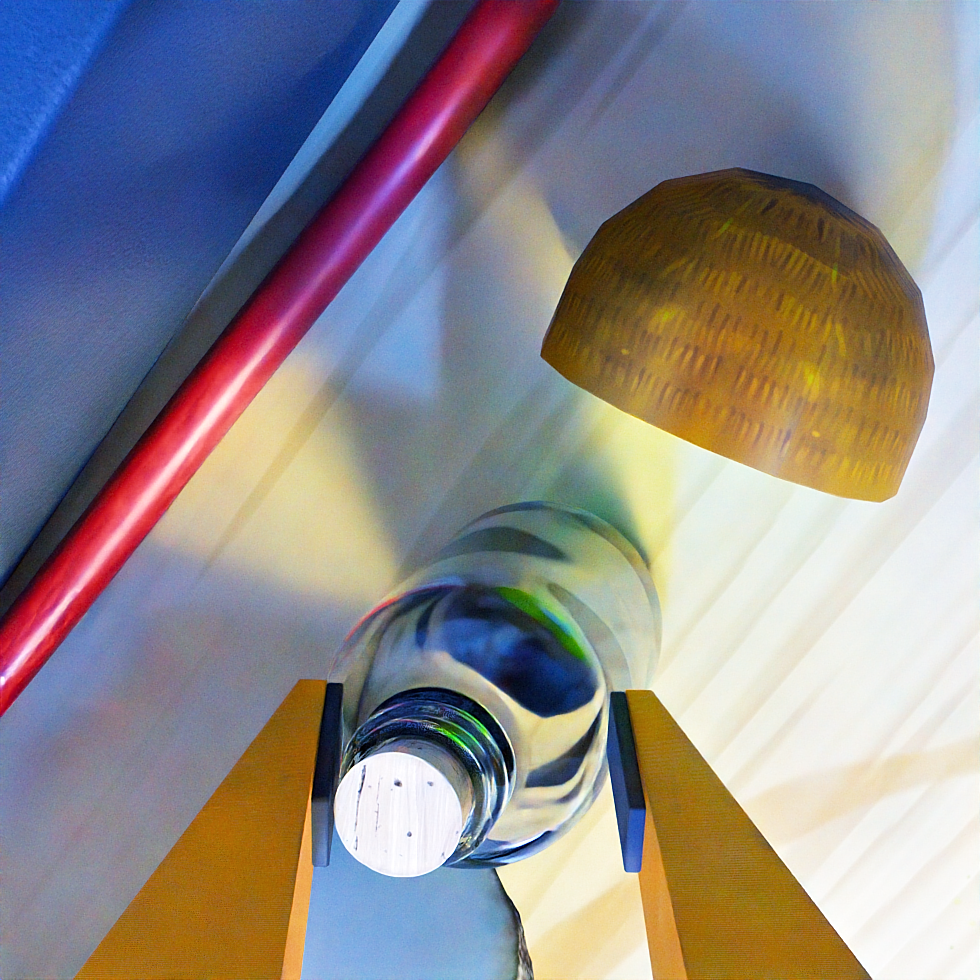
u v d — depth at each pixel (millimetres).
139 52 216
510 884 339
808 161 297
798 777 327
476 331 310
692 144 298
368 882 295
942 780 325
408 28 297
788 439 256
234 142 270
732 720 325
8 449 276
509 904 299
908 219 298
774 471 258
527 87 297
